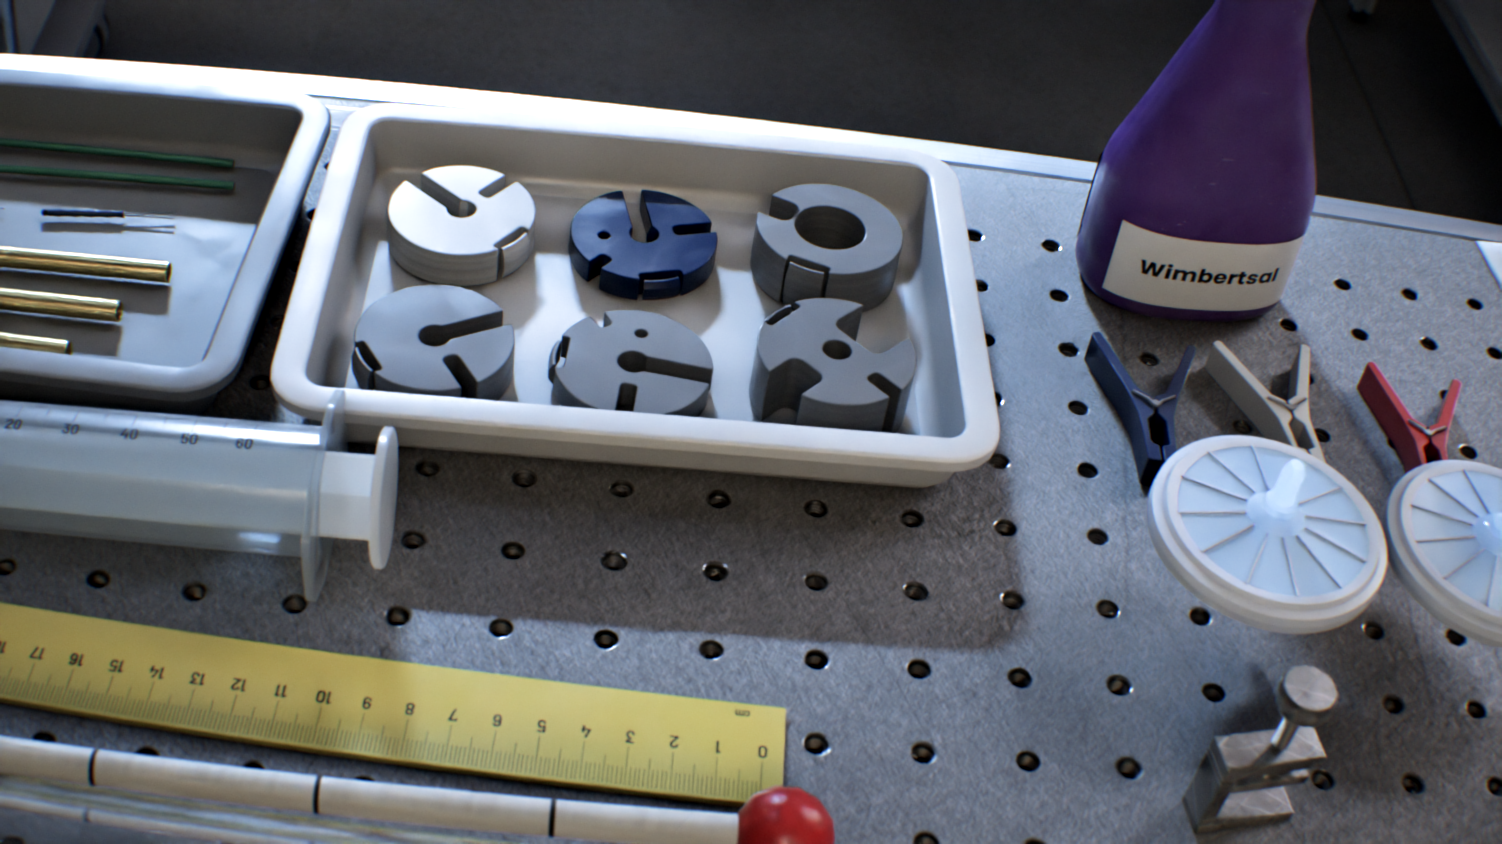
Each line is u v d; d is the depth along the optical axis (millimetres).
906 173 547
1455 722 434
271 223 490
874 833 394
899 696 423
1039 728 420
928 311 517
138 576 421
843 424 467
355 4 2311
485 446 459
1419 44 2609
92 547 426
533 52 2267
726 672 422
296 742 390
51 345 462
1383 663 447
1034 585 454
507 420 444
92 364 441
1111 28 2494
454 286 489
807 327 483
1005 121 2276
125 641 404
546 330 499
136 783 365
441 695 405
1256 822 404
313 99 535
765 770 401
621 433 446
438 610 426
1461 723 434
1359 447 508
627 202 546
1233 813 403
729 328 508
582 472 465
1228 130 496
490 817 369
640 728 405
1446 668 448
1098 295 540
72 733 385
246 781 367
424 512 448
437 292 486
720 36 2345
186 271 500
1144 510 478
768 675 423
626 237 518
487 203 517
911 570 453
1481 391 535
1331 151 2334
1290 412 501
